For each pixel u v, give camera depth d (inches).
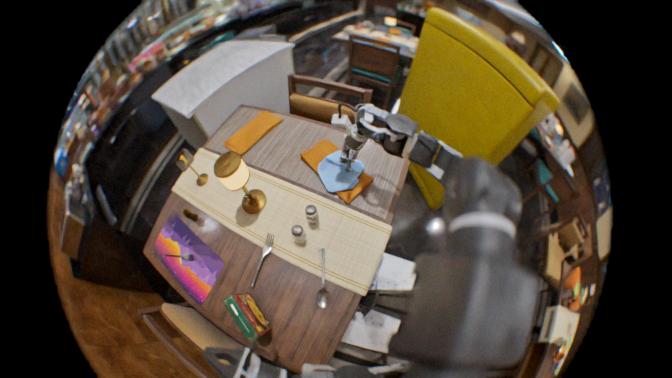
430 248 54.01
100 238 20.09
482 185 6.85
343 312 21.65
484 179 6.82
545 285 45.56
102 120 27.99
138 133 50.46
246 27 69.91
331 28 121.29
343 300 22.18
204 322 24.47
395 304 13.86
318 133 30.86
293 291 22.49
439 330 5.27
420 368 5.51
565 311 16.39
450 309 5.28
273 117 31.60
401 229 56.11
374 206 26.37
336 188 26.07
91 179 26.68
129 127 44.07
